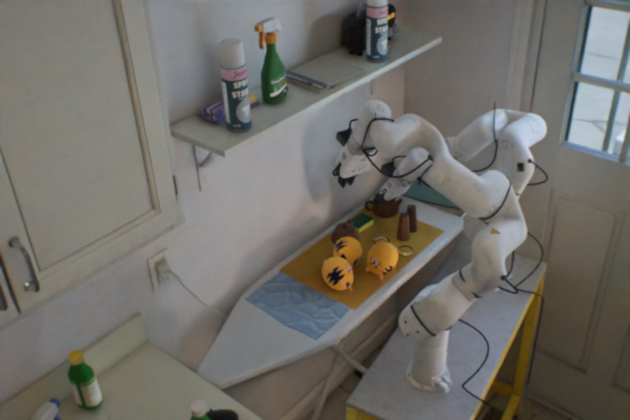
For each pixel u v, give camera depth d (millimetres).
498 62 2319
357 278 2206
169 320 2017
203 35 1760
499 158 2468
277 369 2578
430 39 2257
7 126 1091
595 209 2338
